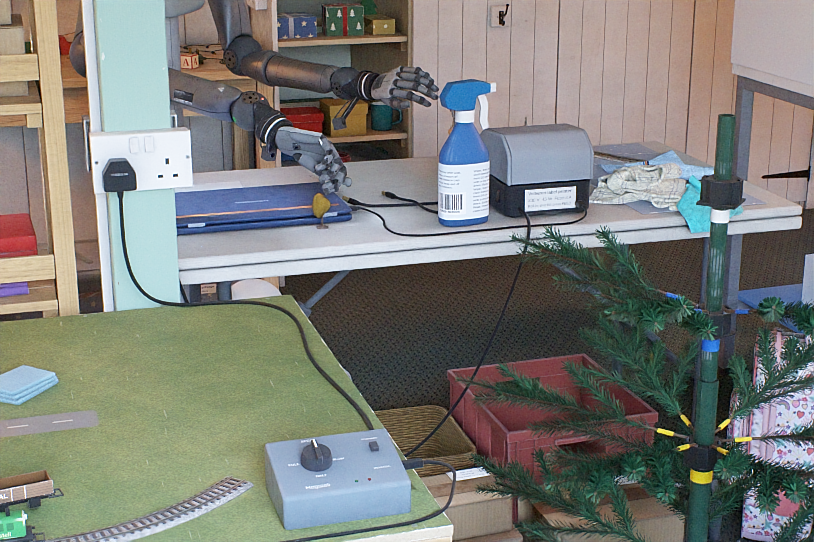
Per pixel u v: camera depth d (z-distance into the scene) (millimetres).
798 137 5319
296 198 2599
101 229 2146
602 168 2912
